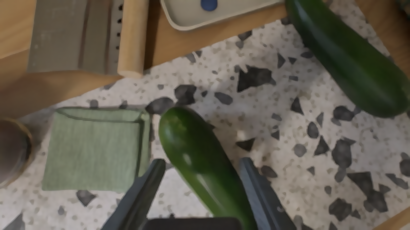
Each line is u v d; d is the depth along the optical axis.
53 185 0.173
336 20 0.189
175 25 0.206
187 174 0.148
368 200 0.197
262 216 0.099
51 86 0.201
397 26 0.245
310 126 0.209
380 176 0.203
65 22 0.195
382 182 0.202
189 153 0.143
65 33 0.193
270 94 0.213
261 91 0.213
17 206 0.175
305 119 0.210
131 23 0.185
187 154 0.143
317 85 0.219
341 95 0.219
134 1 0.188
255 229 0.148
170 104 0.204
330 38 0.189
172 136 0.145
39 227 0.173
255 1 0.234
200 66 0.215
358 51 0.180
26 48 0.208
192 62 0.215
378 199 0.198
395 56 0.236
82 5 0.192
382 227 0.194
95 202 0.180
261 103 0.211
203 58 0.217
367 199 0.197
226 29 0.228
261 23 0.233
